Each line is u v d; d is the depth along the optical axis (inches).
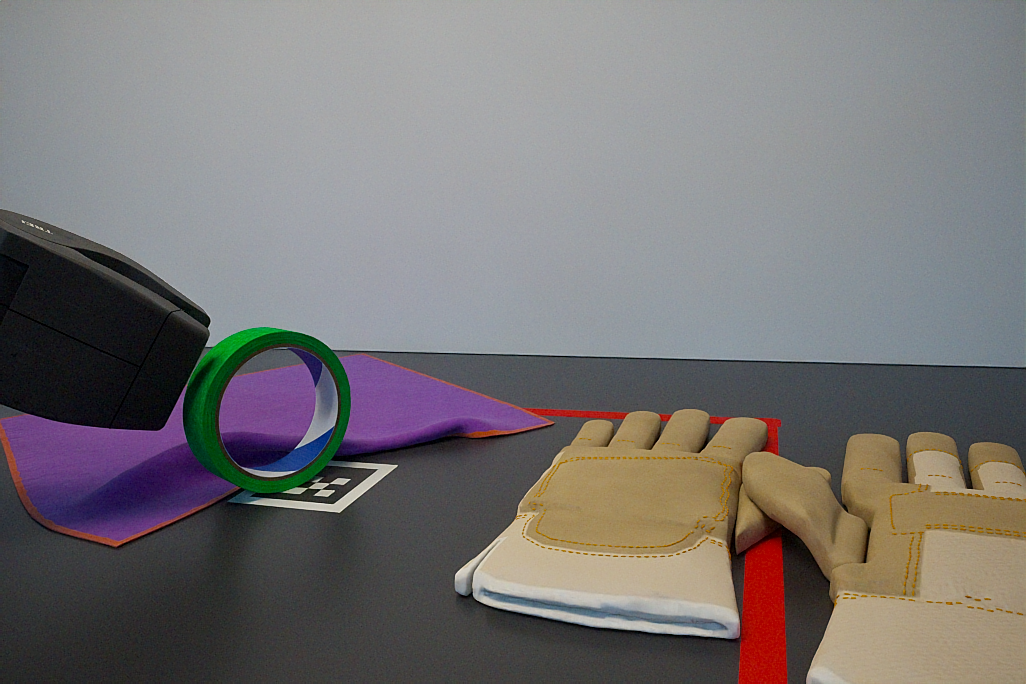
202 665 11.64
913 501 14.29
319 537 15.77
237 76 32.82
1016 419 21.02
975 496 14.09
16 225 15.37
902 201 26.22
